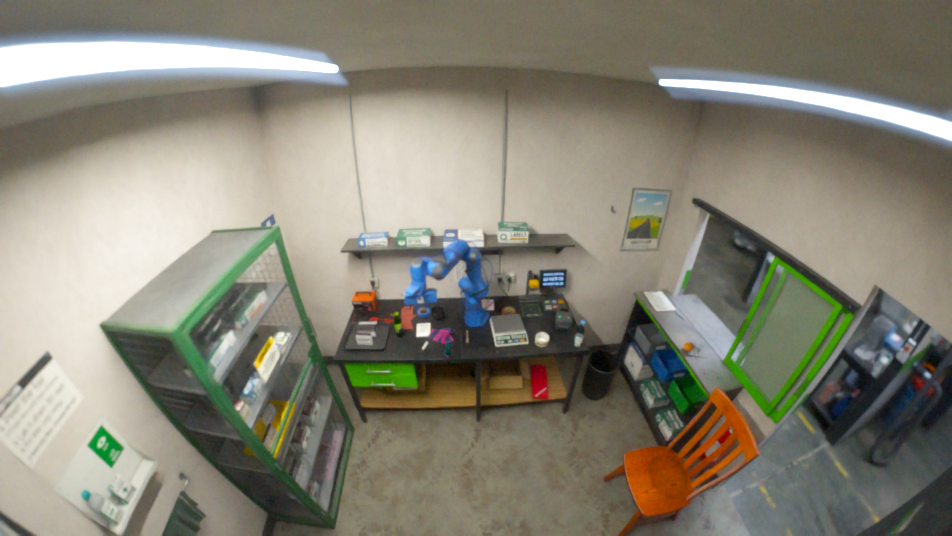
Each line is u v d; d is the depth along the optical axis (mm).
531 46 1033
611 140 2281
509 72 1987
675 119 2222
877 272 923
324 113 1975
